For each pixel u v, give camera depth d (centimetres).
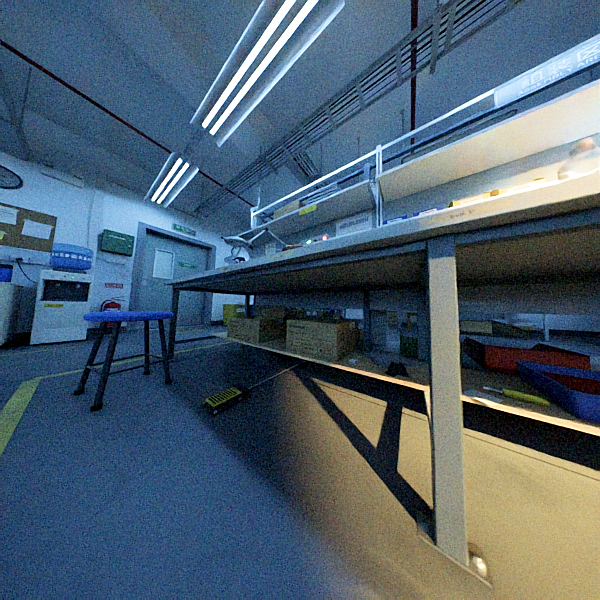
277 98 151.7
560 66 62.9
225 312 310.8
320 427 53.2
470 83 139.2
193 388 76.3
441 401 27.9
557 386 42.7
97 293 198.4
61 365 100.9
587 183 19.1
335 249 38.3
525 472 39.7
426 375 61.2
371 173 234.6
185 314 289.0
